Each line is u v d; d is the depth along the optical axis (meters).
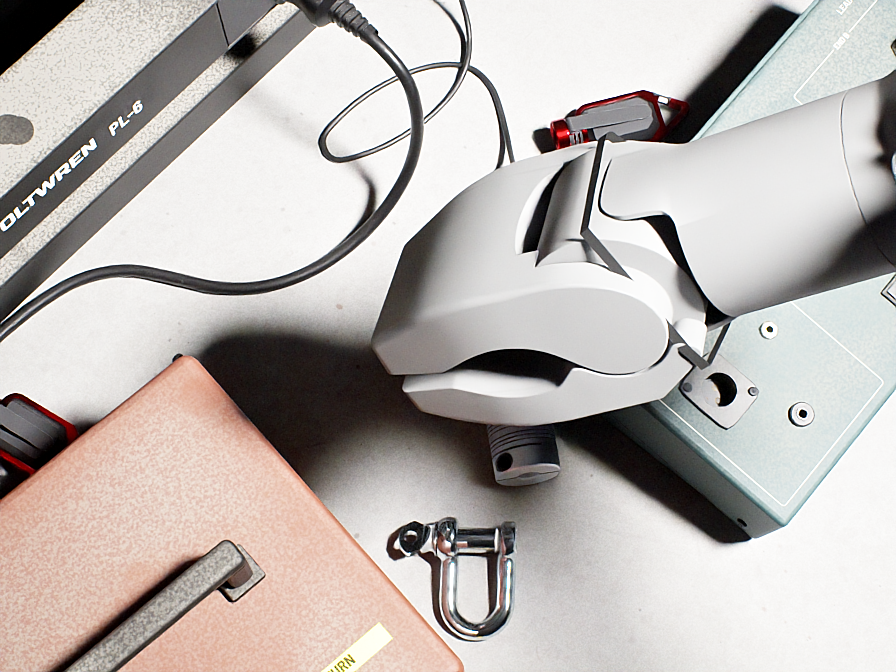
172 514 0.826
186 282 0.977
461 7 1.018
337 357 0.967
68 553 0.821
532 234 0.723
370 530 0.935
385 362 0.738
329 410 0.957
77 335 0.975
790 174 0.648
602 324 0.685
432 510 0.938
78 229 0.974
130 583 0.816
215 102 0.997
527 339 0.698
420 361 0.728
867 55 0.932
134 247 0.991
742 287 0.670
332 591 0.813
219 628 0.808
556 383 0.715
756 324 0.894
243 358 0.968
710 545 0.928
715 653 0.910
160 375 0.850
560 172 0.734
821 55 0.929
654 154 0.693
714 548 0.927
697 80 1.017
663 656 0.910
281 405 0.959
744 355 0.890
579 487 0.940
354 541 0.823
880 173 0.631
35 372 0.968
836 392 0.892
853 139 0.638
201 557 0.788
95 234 0.994
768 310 0.896
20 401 0.949
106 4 0.885
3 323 0.972
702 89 1.015
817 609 0.916
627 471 0.942
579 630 0.915
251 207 0.997
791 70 0.925
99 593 0.815
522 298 0.684
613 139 0.718
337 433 0.953
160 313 0.978
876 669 0.905
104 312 0.979
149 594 0.814
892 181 0.630
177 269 0.986
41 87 0.870
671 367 0.692
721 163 0.665
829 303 0.901
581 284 0.674
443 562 0.916
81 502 0.829
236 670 0.802
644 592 0.921
